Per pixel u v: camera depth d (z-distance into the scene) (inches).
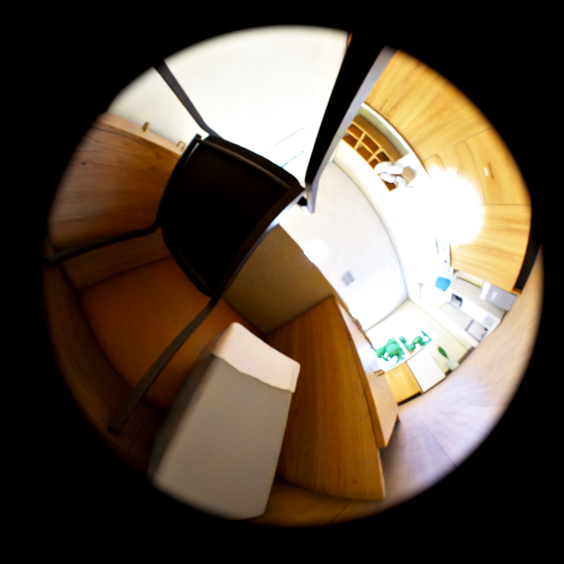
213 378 3.35
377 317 113.65
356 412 3.77
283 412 3.98
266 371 5.84
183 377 7.60
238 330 6.57
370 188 55.83
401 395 26.20
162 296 12.16
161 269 13.92
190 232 7.80
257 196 6.40
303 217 84.77
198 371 4.31
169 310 12.34
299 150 33.64
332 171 64.54
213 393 2.72
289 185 5.94
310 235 89.91
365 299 105.98
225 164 5.23
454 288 19.55
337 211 79.00
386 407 4.10
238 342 5.98
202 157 4.63
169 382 5.27
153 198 5.52
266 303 25.19
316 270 21.04
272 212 6.13
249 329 26.64
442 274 32.13
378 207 64.97
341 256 93.16
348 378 7.23
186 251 8.64
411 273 71.69
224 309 24.36
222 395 2.95
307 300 23.68
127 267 6.15
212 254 8.44
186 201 6.54
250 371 5.11
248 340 6.64
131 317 5.11
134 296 6.75
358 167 46.88
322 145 2.31
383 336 97.32
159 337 8.24
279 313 25.87
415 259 57.48
